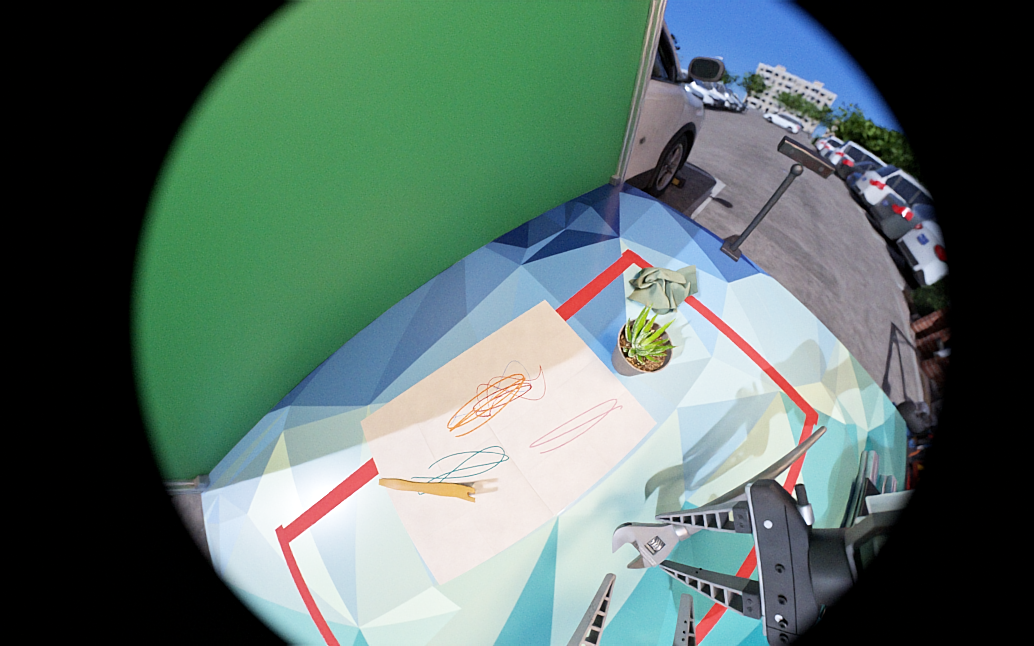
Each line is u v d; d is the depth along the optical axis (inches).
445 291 16.67
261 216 5.91
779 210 79.56
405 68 6.13
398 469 10.32
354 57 4.51
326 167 7.00
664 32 22.60
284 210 6.64
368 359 13.83
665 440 11.03
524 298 16.14
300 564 6.22
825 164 7.71
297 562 6.24
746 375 12.57
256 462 9.06
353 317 13.80
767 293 16.27
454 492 9.76
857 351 38.87
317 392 12.40
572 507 9.54
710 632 4.75
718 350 13.66
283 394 11.82
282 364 10.74
